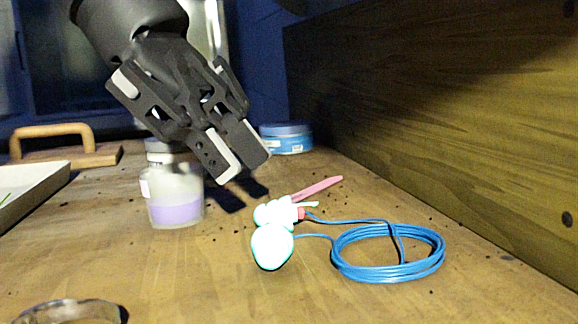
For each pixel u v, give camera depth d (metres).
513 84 0.352
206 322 0.319
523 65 0.339
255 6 1.699
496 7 0.360
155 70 0.400
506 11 0.350
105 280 0.395
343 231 0.457
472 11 0.391
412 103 0.516
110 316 0.327
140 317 0.333
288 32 1.081
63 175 0.713
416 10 0.483
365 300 0.330
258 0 1.619
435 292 0.332
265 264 0.367
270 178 0.674
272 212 0.455
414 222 0.464
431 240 0.409
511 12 0.345
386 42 0.564
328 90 0.823
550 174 0.325
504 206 0.379
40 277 0.412
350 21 0.676
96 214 0.576
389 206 0.516
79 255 0.453
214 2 2.245
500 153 0.376
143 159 0.885
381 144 0.615
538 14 0.319
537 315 0.295
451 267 0.367
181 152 0.673
